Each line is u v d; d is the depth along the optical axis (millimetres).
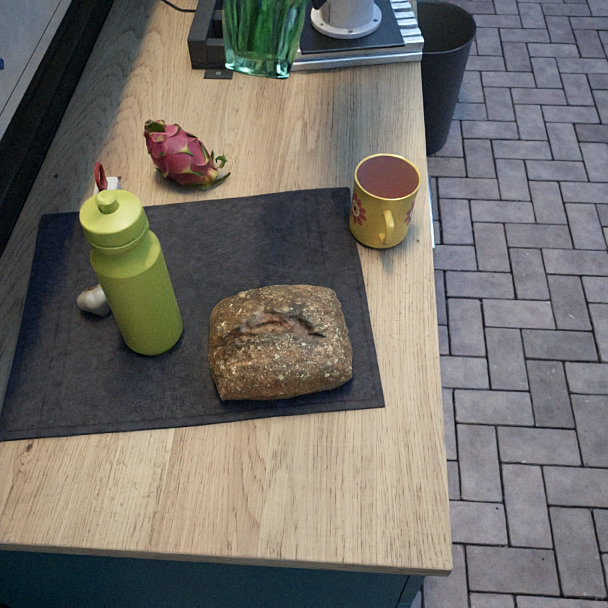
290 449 749
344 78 1159
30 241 941
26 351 826
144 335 770
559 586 1528
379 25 1171
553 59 2734
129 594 873
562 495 1648
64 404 781
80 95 1140
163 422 766
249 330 747
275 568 725
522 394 1815
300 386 742
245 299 778
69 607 968
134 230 653
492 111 2539
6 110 681
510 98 2585
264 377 730
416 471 731
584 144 2419
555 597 1514
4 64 673
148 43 1230
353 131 1074
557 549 1570
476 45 2807
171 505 712
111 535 694
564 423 1763
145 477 731
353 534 692
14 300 879
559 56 2747
